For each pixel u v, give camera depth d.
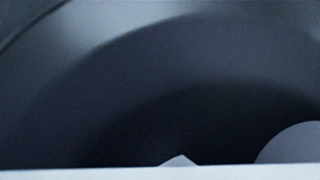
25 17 0.291
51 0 0.293
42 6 0.292
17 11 0.290
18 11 0.290
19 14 0.290
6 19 0.289
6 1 0.288
